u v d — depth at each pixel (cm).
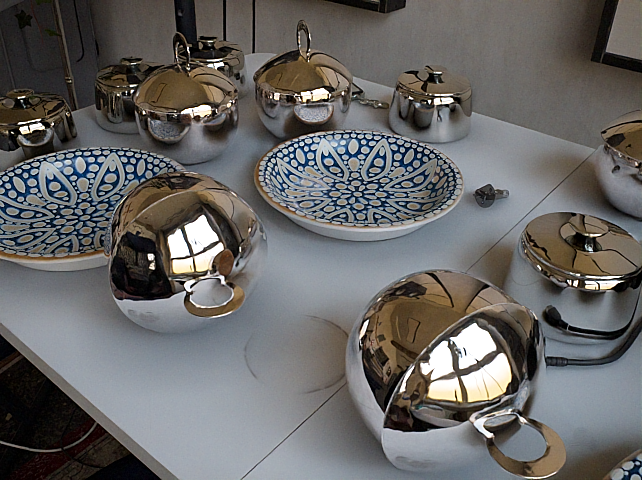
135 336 45.3
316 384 41.9
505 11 127.3
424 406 30.6
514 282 47.3
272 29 170.4
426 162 64.5
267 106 68.5
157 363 43.1
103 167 63.2
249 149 70.9
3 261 52.4
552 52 124.7
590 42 119.2
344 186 63.2
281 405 40.3
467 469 36.6
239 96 82.7
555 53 124.4
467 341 30.5
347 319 47.4
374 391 32.3
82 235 54.9
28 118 62.4
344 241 56.0
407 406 30.7
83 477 127.0
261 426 38.9
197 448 37.4
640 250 45.3
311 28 161.6
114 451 132.5
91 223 56.5
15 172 59.5
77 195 60.6
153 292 40.3
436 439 31.2
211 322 44.1
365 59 154.9
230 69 80.1
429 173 63.7
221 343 44.9
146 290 40.3
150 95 62.3
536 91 130.3
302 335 45.8
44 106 64.4
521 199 62.9
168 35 200.1
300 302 48.9
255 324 46.7
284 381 42.0
